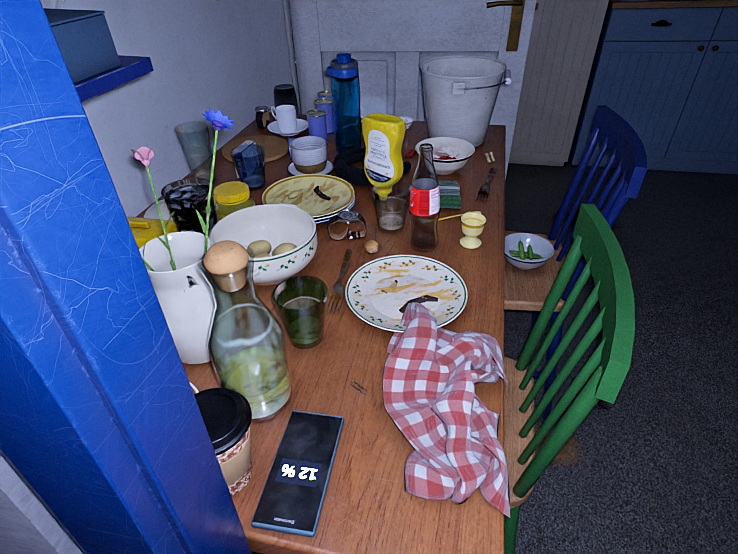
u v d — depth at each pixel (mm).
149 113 1124
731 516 1266
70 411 256
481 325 770
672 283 2033
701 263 2141
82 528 353
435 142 1265
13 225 206
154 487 333
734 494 1311
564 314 899
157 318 305
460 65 1387
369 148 1044
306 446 592
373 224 1032
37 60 206
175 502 354
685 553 1196
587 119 2809
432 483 533
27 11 200
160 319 309
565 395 759
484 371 662
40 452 290
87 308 248
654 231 2359
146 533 338
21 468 311
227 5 1399
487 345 654
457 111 1264
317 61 1900
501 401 651
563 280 928
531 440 856
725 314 1874
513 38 1765
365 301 810
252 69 1586
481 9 1727
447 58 1376
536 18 2511
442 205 1066
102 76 633
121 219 264
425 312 693
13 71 197
